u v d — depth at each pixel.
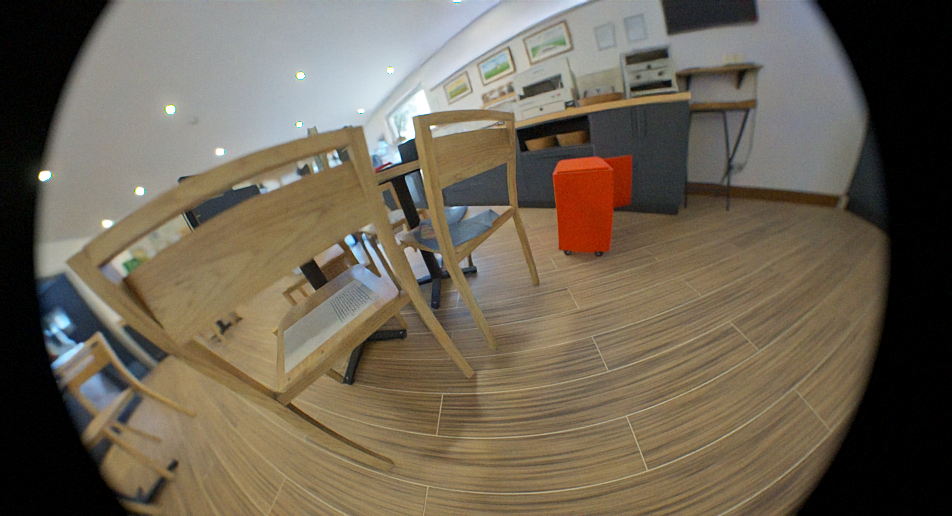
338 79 1.917
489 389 0.554
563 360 0.560
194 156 1.303
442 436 0.440
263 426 0.457
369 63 1.872
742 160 0.689
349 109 3.029
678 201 0.919
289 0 0.568
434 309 1.014
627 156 0.991
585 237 0.921
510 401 0.496
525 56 1.531
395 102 3.222
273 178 3.599
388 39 1.533
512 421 0.437
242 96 1.146
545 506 0.216
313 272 0.668
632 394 0.365
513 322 0.791
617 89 1.190
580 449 0.306
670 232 0.880
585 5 0.882
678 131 0.730
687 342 0.389
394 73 2.391
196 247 0.125
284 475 0.296
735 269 0.459
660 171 0.932
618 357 0.482
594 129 1.122
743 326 0.294
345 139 0.253
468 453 0.380
